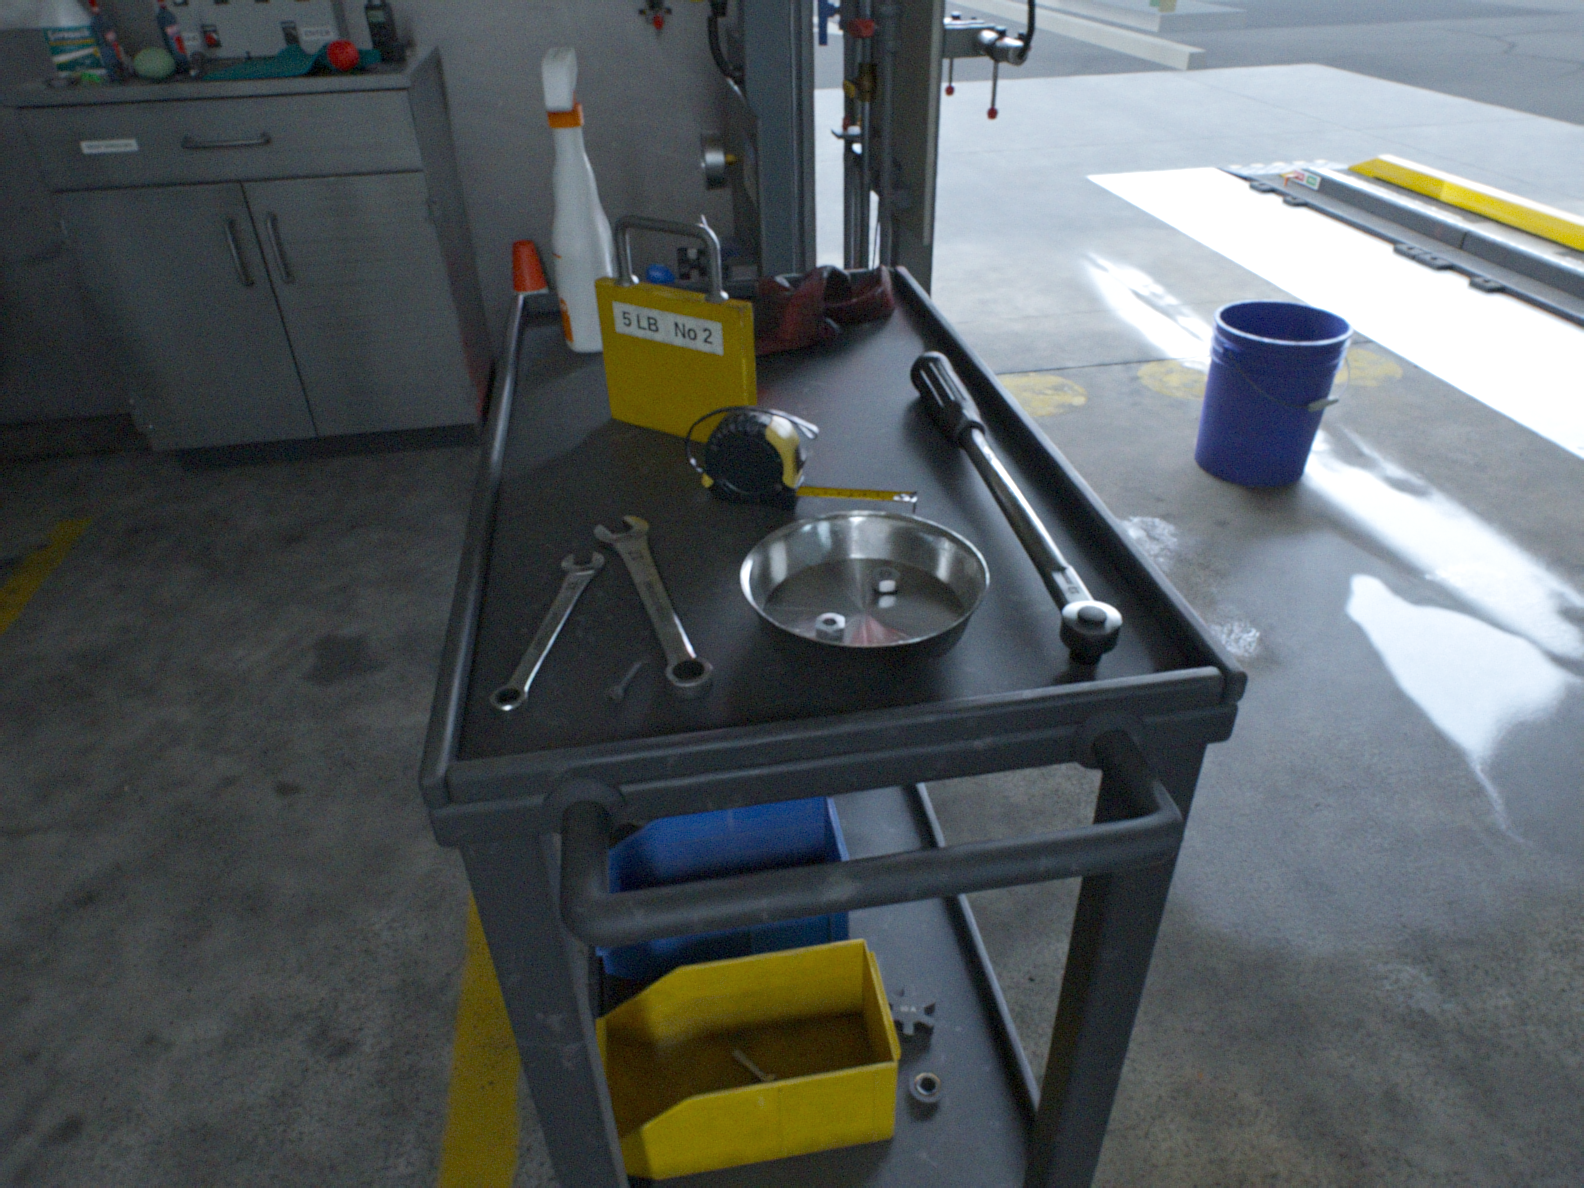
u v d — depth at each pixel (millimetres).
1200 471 2606
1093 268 3992
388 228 2424
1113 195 4911
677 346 847
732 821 1259
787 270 1513
